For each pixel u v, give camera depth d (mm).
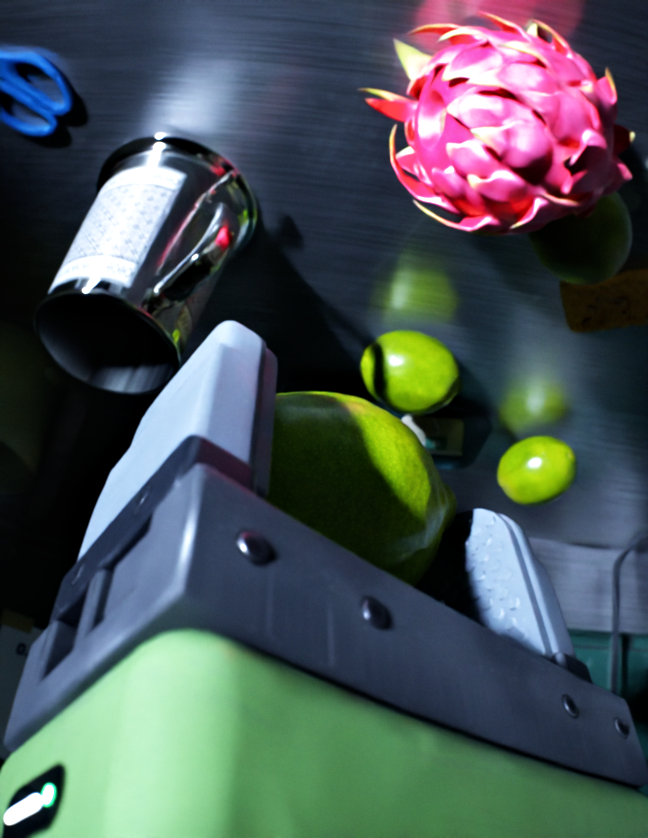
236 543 68
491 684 83
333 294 444
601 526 656
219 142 354
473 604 141
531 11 263
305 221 395
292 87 320
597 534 672
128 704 51
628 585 668
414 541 138
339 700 61
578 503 623
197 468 73
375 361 435
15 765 67
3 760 538
